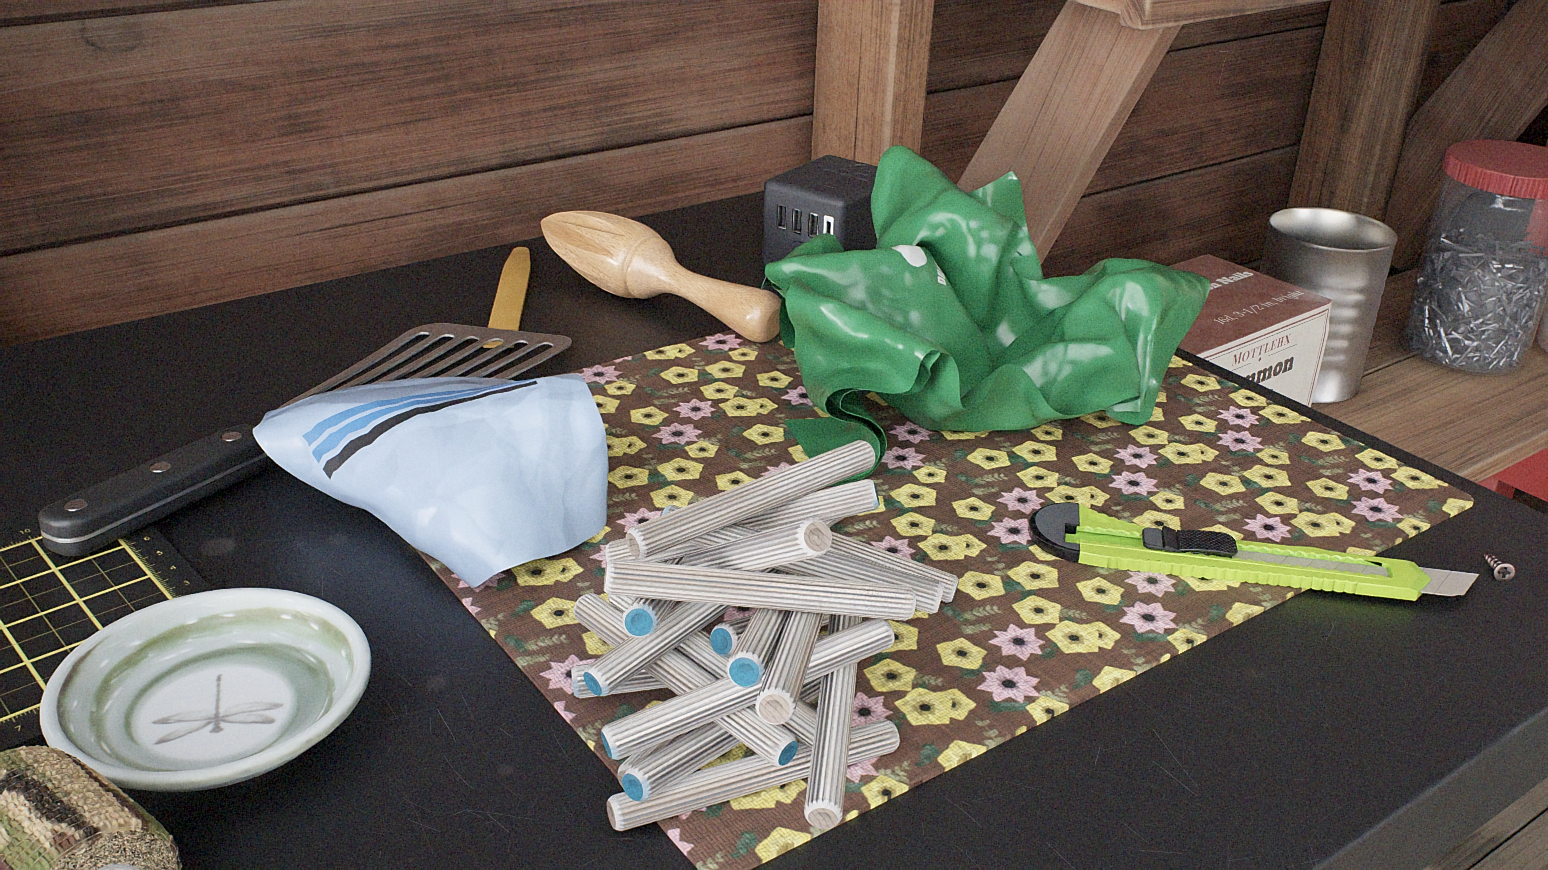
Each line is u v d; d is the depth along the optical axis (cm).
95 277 82.9
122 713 44.9
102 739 43.6
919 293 66.3
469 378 61.2
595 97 97.8
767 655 40.2
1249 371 108.7
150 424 63.3
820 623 43.8
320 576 53.5
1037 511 58.0
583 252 76.1
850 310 60.3
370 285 77.8
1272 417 67.3
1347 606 54.1
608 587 42.0
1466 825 48.9
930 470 61.8
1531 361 132.4
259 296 76.0
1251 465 63.1
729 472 61.0
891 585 43.8
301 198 88.3
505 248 83.3
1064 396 63.0
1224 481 61.8
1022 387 61.5
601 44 96.4
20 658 48.2
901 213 70.6
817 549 39.0
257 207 87.0
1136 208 138.1
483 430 53.7
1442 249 131.5
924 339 58.1
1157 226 141.2
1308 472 62.8
